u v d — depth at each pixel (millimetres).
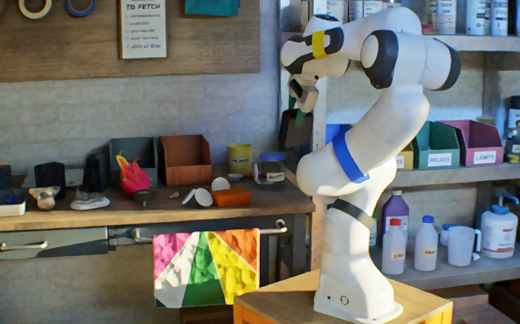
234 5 2280
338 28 1510
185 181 2188
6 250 1823
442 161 2201
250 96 2462
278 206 1944
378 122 1359
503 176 2237
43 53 2258
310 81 1825
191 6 2250
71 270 2471
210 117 2450
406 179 2162
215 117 2453
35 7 2216
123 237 1902
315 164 1481
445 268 2347
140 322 2574
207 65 2386
